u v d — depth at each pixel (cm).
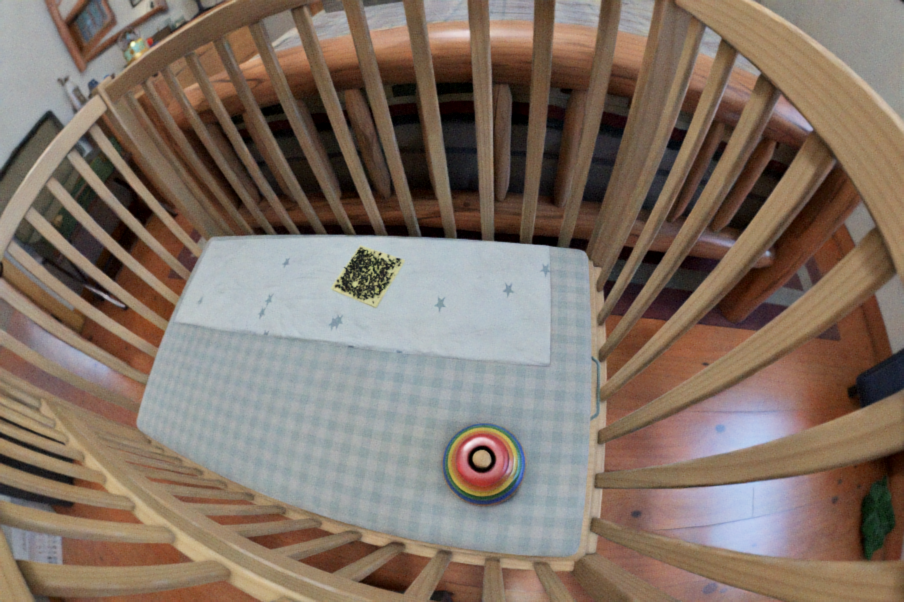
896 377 47.3
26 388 22.5
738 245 18.9
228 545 22.0
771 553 57.3
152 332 107.7
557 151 68.4
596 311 60.3
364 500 42.5
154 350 57.7
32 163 58.8
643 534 26.9
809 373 80.3
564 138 56.2
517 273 57.2
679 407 26.1
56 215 66.0
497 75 44.2
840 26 51.7
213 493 38.9
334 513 41.8
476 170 76.9
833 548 49.6
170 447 46.7
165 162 52.0
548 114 58.8
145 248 134.1
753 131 15.5
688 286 99.2
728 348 88.7
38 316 26.5
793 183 12.4
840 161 8.1
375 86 38.3
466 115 61.9
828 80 7.1
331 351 53.2
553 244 109.7
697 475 20.7
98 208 117.7
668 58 26.9
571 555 41.1
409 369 51.1
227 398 50.4
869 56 42.8
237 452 45.9
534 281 56.2
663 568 63.3
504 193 71.5
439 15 56.0
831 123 8.0
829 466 8.6
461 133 67.6
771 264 67.7
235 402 50.0
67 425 24.7
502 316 53.8
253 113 41.7
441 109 61.2
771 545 58.5
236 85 36.5
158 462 40.0
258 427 47.9
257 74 44.6
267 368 52.6
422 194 76.8
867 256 7.5
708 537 64.8
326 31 60.2
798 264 60.5
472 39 31.4
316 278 60.0
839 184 39.4
